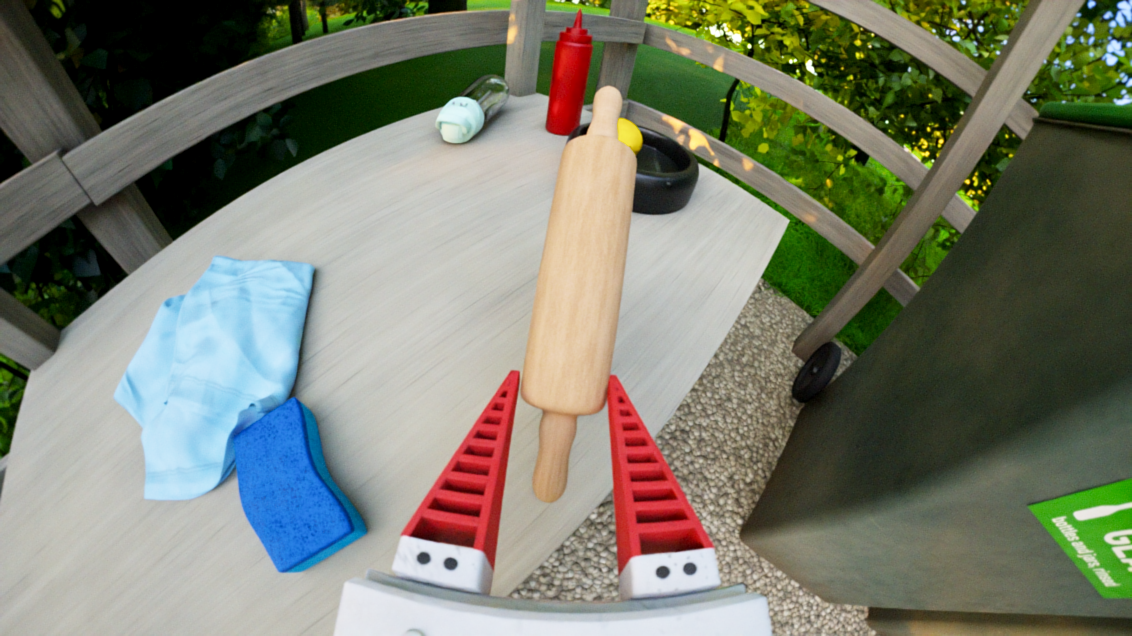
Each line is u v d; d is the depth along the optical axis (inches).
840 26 31.02
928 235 31.22
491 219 13.58
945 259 15.49
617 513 4.24
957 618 8.33
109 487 3.30
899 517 9.70
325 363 8.58
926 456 9.42
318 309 9.67
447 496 3.72
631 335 10.94
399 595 2.28
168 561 3.24
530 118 21.15
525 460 8.05
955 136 13.99
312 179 14.44
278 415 6.30
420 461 7.53
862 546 12.46
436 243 12.33
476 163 16.37
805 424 28.46
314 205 13.05
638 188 14.14
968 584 6.51
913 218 20.11
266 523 4.60
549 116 19.00
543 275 6.30
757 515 23.65
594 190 6.14
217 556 4.07
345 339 9.22
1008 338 6.97
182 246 10.12
